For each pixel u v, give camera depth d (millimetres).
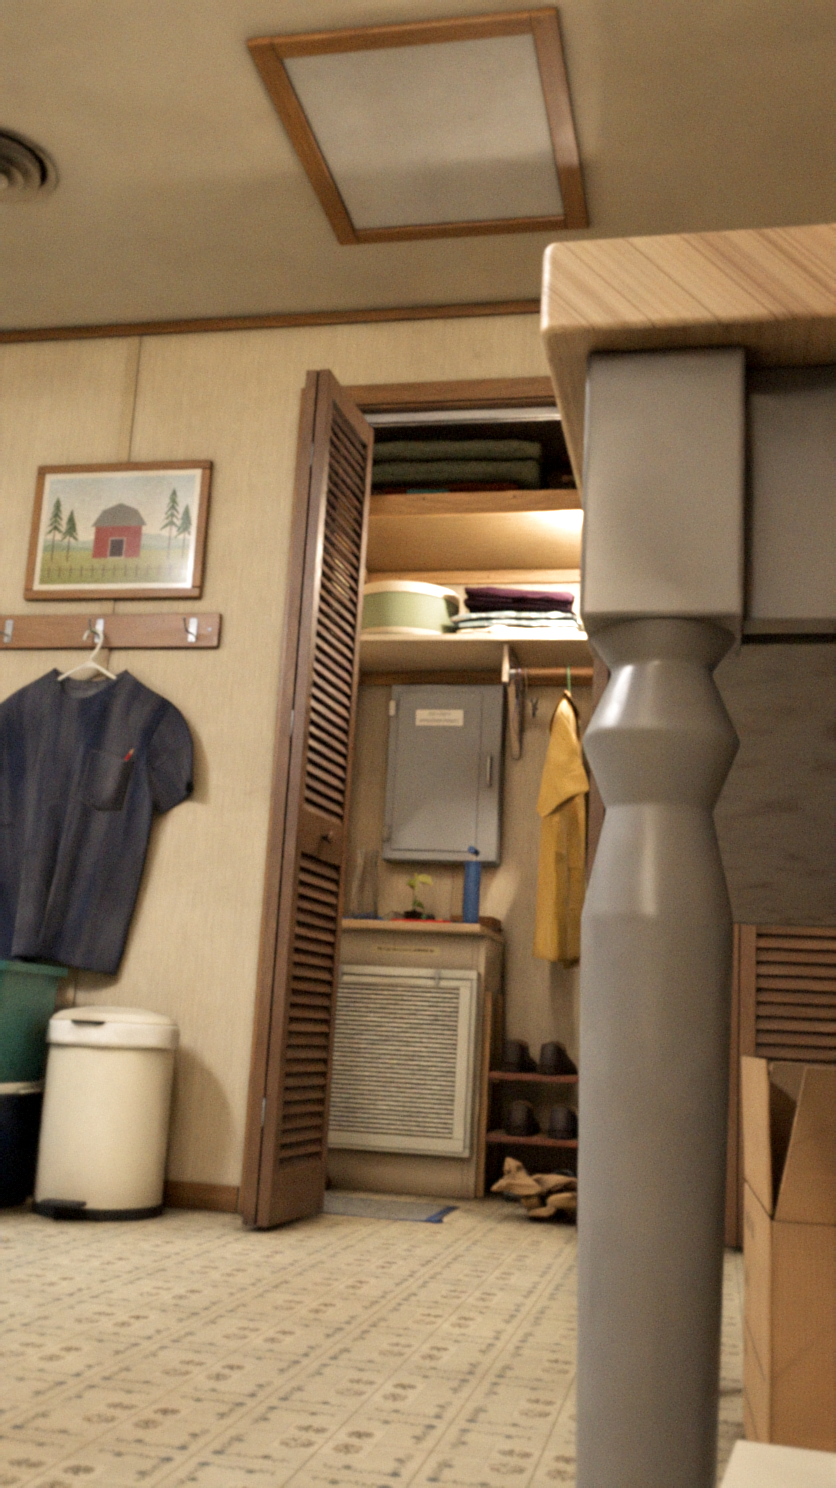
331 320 3666
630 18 2562
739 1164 3082
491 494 3900
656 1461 486
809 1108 1344
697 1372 496
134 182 3151
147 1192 3072
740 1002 3152
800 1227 1333
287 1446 1475
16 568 3733
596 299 554
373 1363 1862
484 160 2993
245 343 3727
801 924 1874
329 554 3563
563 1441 1550
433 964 3936
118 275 3551
